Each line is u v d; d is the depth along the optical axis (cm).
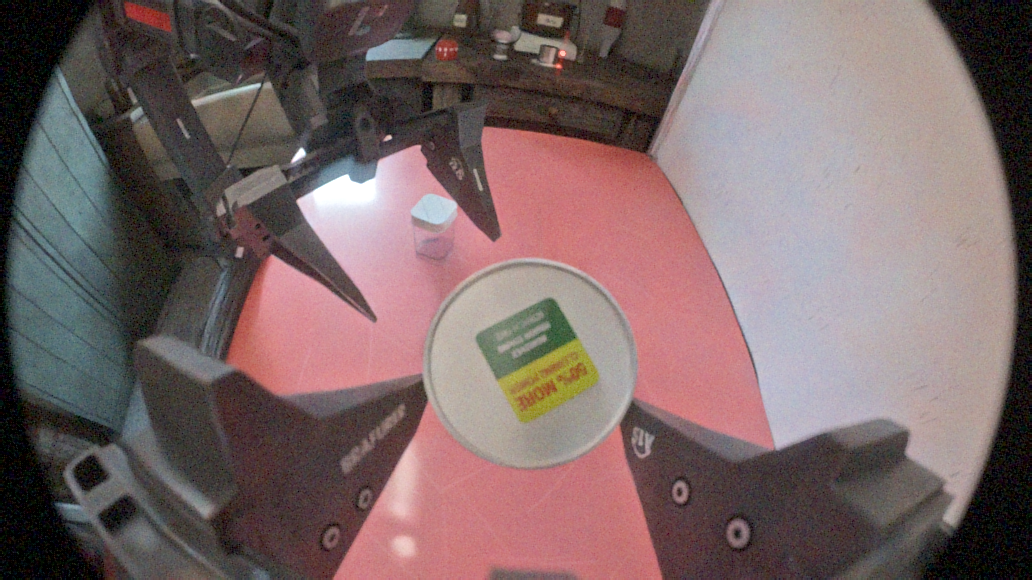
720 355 45.2
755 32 35.6
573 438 8.9
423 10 94.1
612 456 34.4
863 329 24.0
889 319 20.0
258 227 12.0
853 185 25.0
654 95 83.8
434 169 20.5
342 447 5.4
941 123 9.7
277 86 13.5
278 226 11.4
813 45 24.7
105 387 53.0
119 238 63.9
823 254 31.5
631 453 8.4
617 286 49.9
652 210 64.0
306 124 13.3
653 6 91.6
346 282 13.3
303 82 12.9
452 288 44.8
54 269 31.3
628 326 9.9
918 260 16.0
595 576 25.2
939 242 12.9
